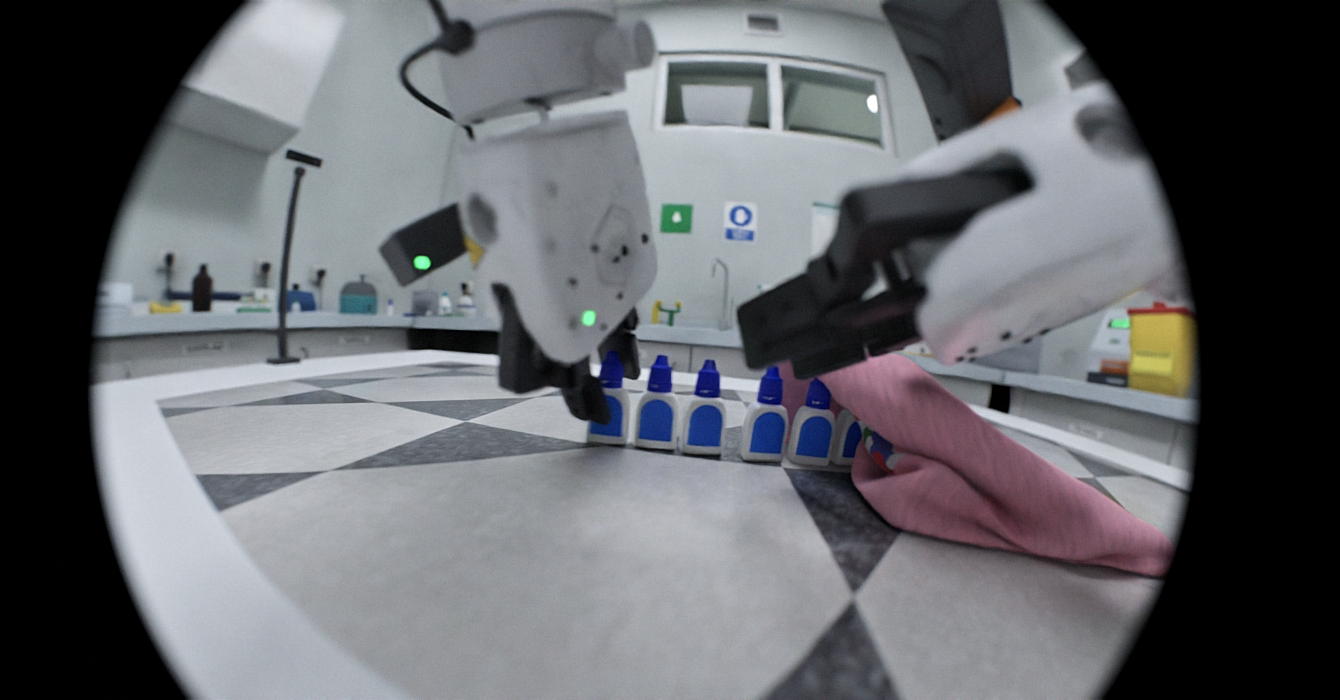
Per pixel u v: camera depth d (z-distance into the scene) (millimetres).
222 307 500
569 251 118
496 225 118
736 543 118
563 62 76
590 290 137
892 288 83
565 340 134
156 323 227
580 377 174
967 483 108
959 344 80
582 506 139
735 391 531
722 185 1352
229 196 532
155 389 150
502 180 92
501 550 101
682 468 193
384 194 1249
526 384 147
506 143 85
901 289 81
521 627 70
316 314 631
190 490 66
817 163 1243
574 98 110
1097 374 419
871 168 1187
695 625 77
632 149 136
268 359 404
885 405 148
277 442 136
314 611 51
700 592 90
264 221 703
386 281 1404
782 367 239
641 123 1372
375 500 112
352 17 631
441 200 1646
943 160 54
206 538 51
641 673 60
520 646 64
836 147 1207
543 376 158
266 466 108
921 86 70
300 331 607
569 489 154
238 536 60
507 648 62
